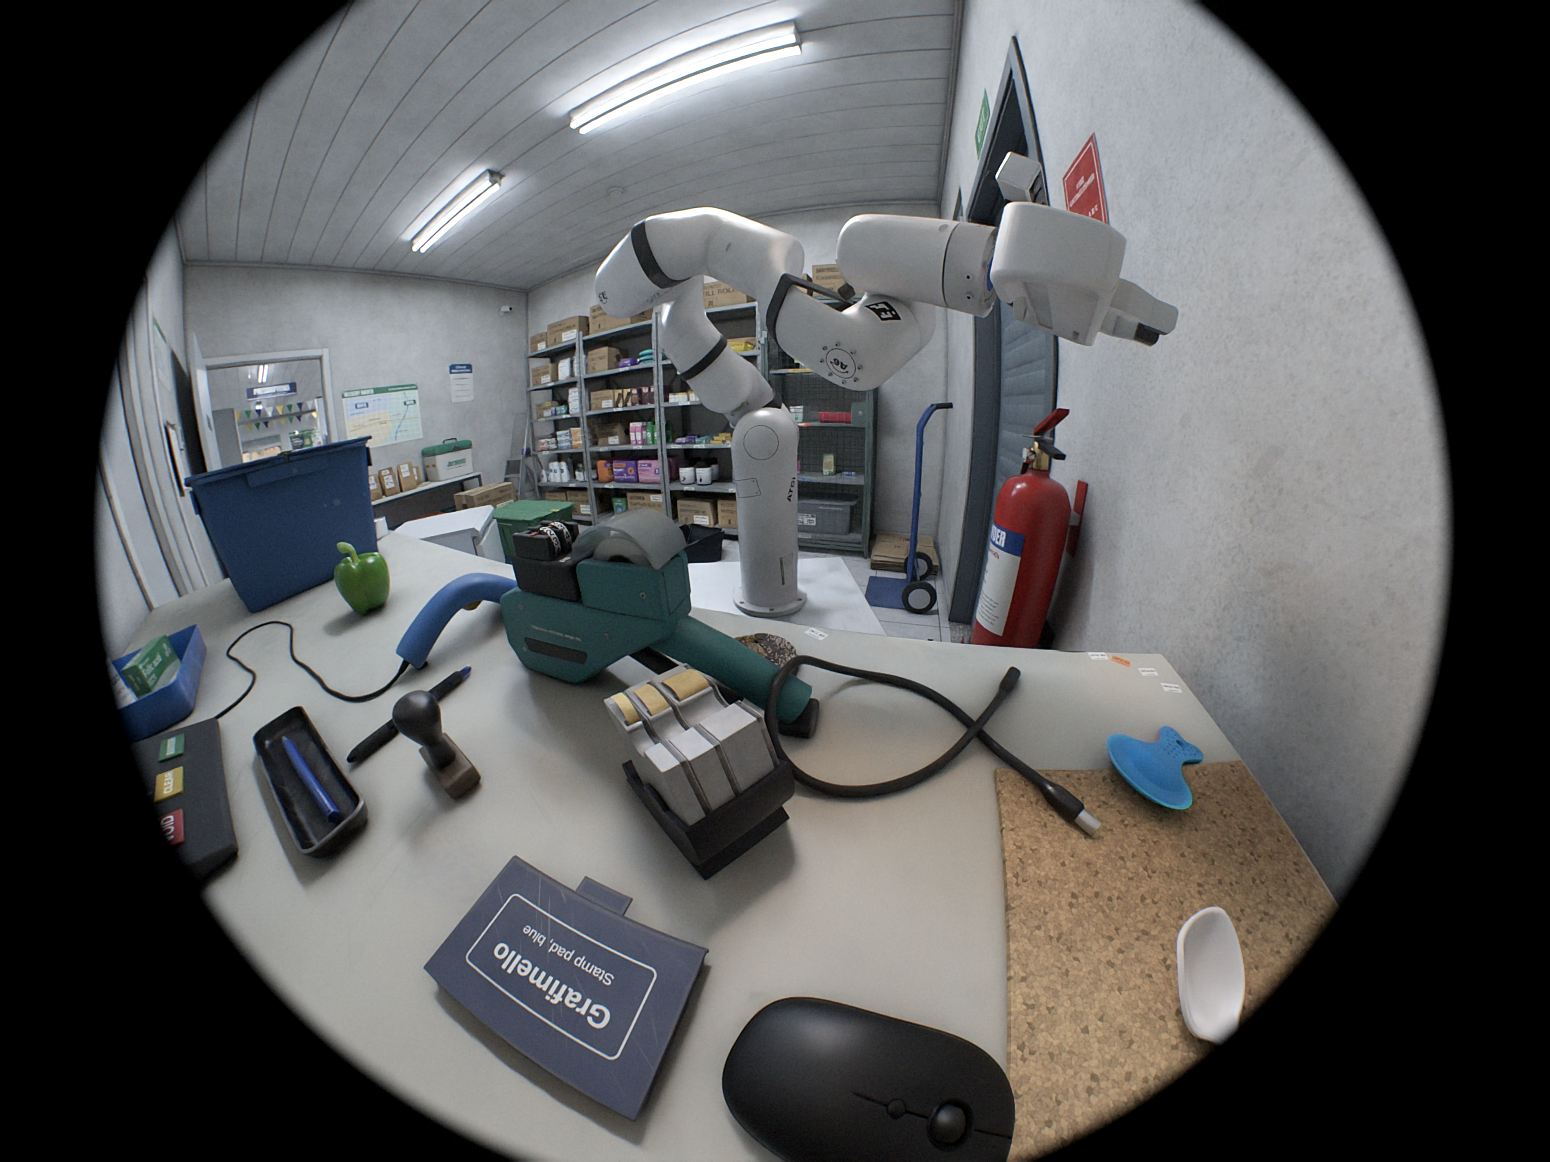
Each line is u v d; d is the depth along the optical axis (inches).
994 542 24.90
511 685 10.83
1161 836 4.34
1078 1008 2.16
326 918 2.36
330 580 17.19
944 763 7.93
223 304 31.95
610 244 115.38
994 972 3.28
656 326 113.01
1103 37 6.38
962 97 36.02
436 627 11.34
